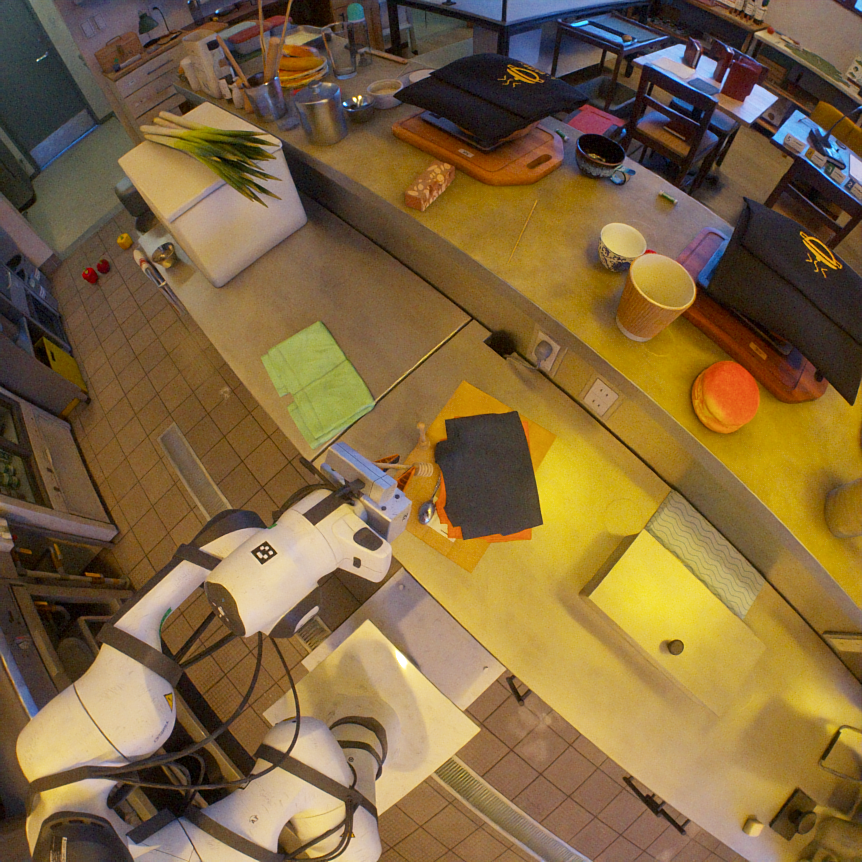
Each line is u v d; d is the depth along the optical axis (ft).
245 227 2.847
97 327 6.281
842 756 1.619
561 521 2.369
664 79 4.478
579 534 2.337
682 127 5.521
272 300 3.000
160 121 2.574
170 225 2.390
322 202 3.328
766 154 7.767
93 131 9.503
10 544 2.838
